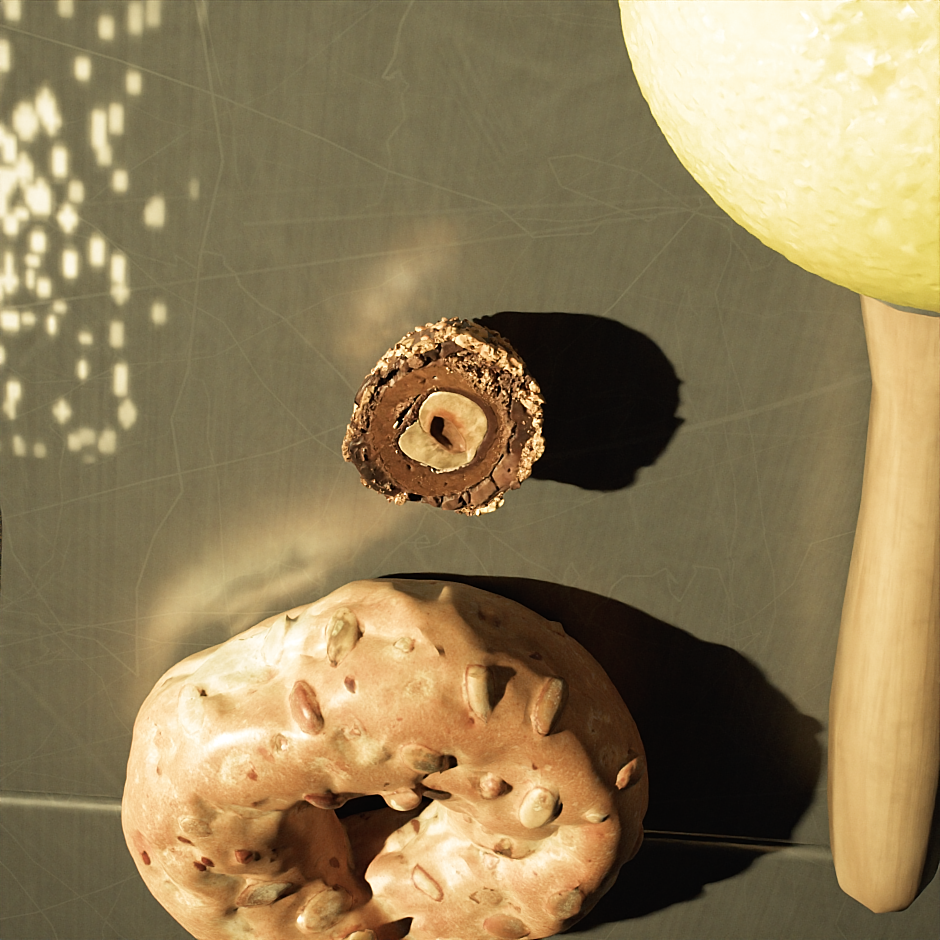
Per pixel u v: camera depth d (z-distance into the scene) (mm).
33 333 274
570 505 297
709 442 290
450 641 289
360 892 325
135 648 313
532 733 291
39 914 353
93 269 267
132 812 307
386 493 276
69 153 256
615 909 358
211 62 249
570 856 310
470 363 262
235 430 286
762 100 170
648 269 271
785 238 184
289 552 301
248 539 299
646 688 323
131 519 296
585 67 251
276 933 318
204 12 244
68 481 291
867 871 323
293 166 258
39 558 300
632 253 269
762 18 166
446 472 274
